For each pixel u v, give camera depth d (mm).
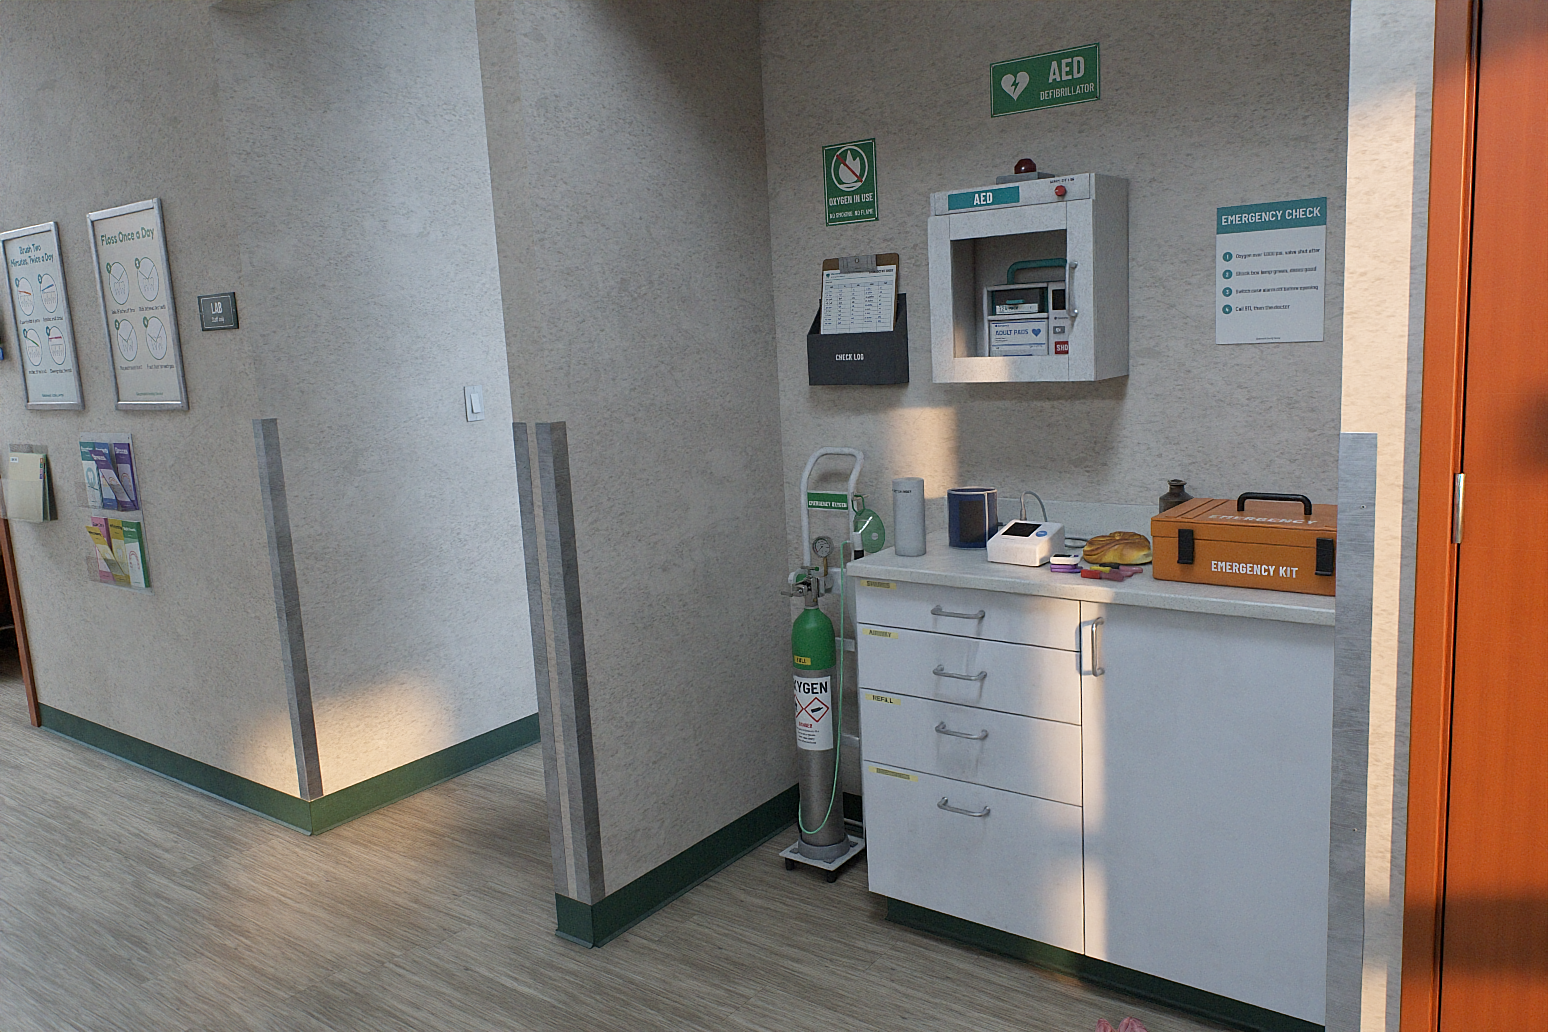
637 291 2674
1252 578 2093
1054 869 2356
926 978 2473
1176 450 2510
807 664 2875
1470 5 1372
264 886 3067
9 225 3955
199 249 3231
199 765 3744
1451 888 1556
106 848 3361
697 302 2844
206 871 3175
